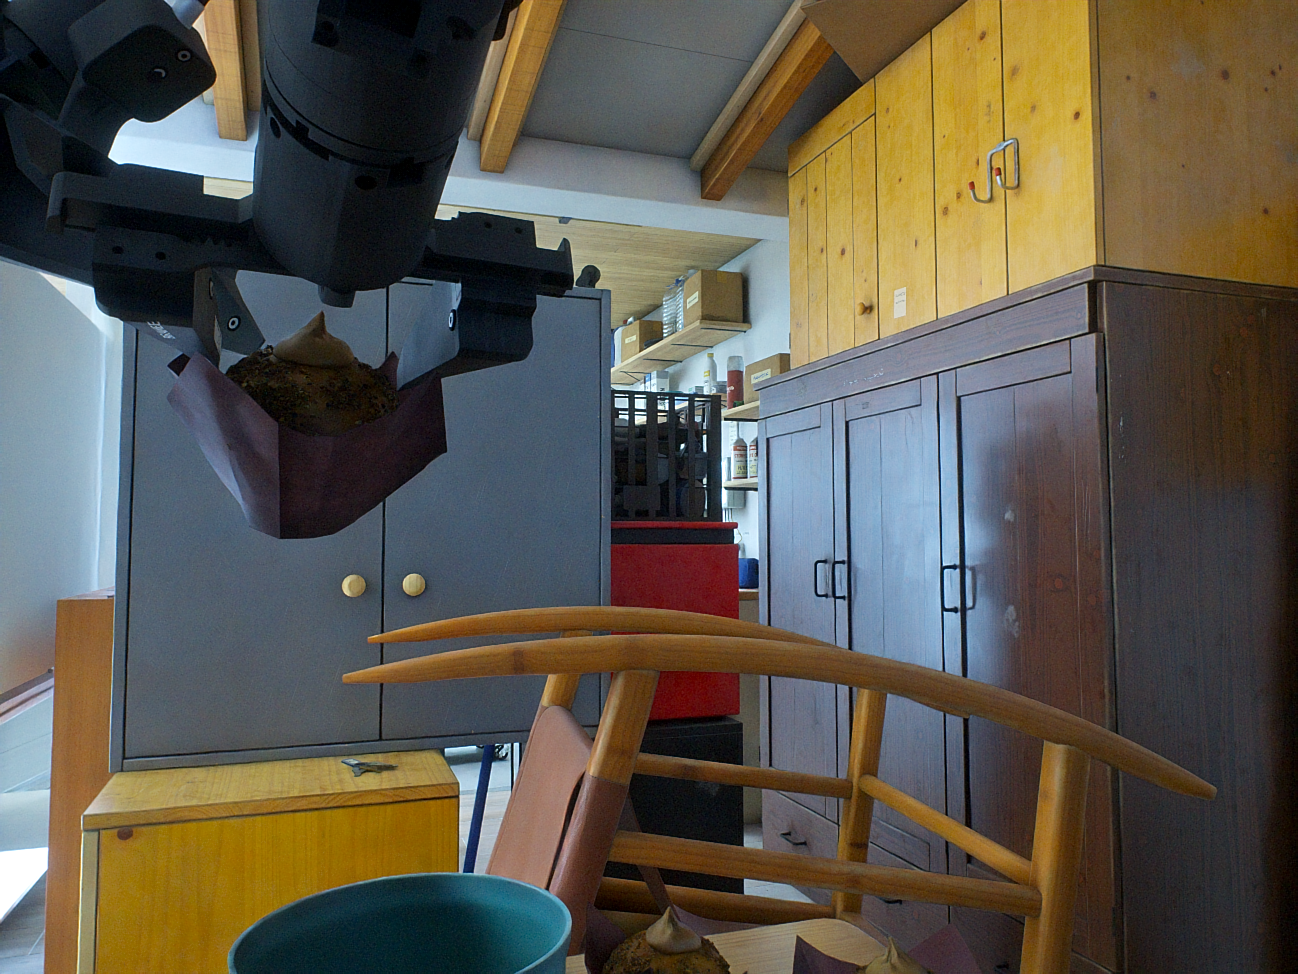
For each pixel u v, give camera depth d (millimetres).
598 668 888
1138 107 1862
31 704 2156
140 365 1474
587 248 4639
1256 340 1938
